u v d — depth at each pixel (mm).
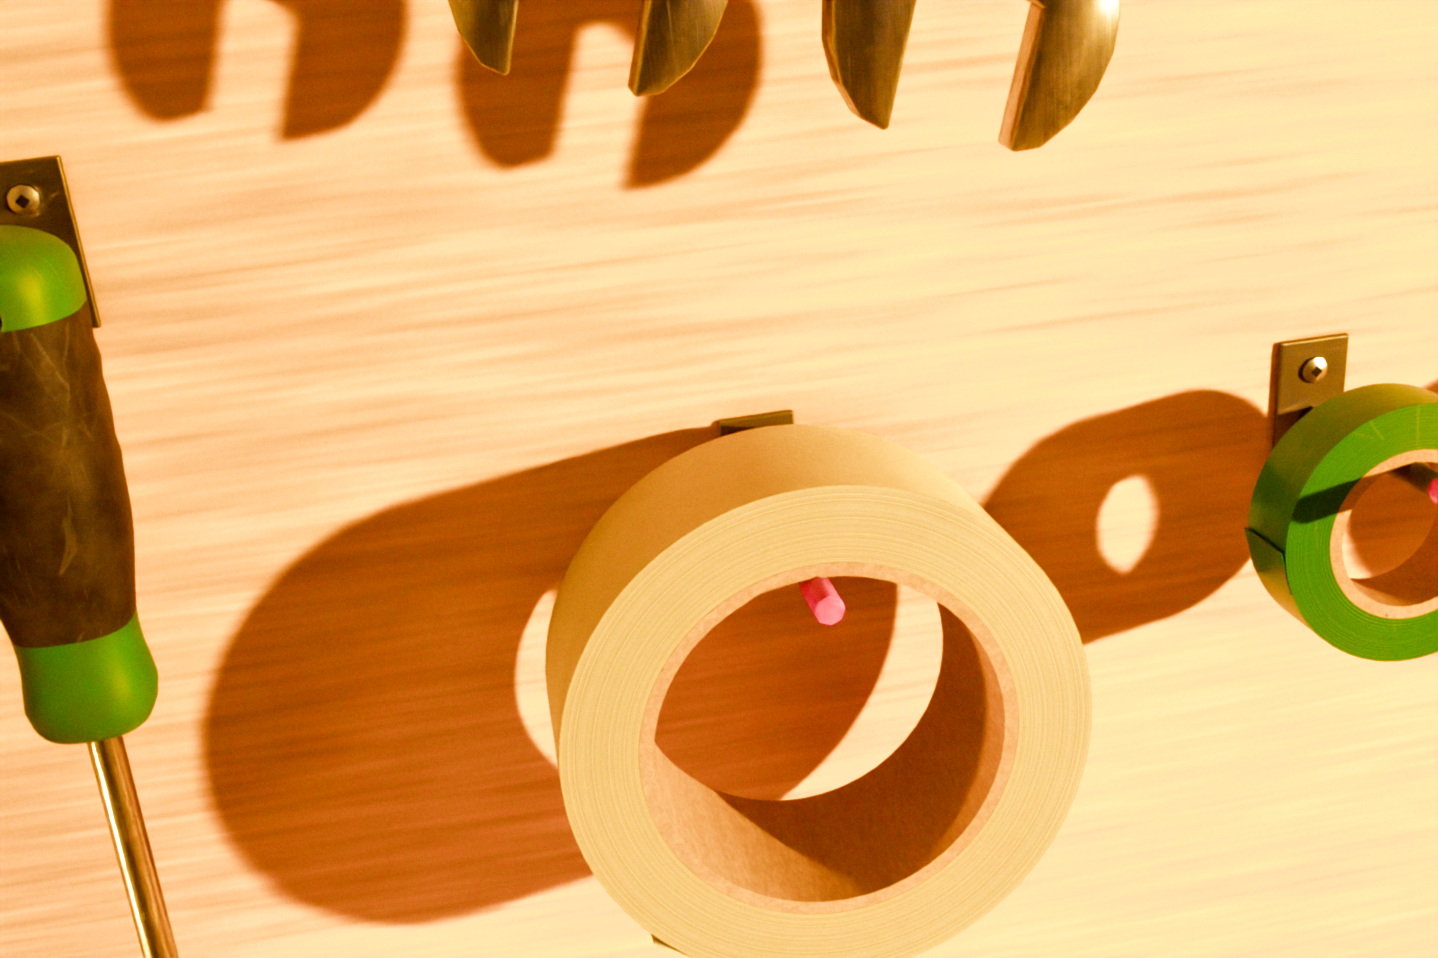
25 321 307
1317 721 470
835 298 392
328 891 438
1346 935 507
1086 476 424
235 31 345
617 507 382
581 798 354
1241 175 396
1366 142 398
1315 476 375
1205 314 410
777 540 344
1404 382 428
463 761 428
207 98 349
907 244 389
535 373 387
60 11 337
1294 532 378
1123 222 396
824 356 398
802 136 374
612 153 369
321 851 432
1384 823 490
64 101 345
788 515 342
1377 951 512
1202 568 441
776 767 445
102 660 336
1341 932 506
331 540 396
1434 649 393
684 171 373
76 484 320
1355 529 445
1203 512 434
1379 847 494
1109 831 474
